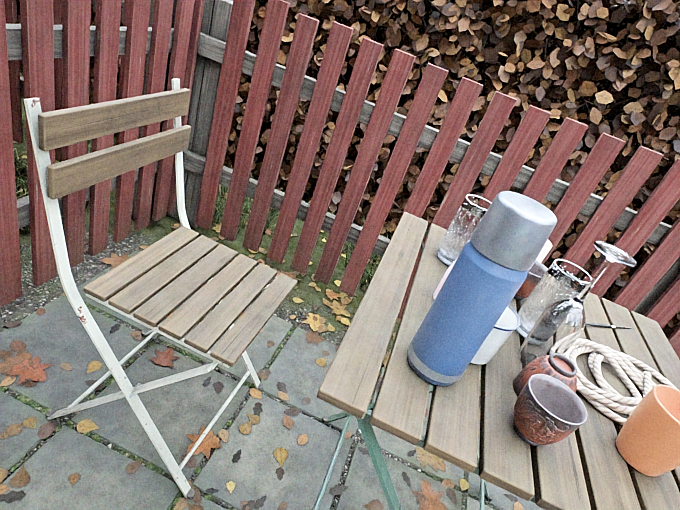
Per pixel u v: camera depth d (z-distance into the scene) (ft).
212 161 5.865
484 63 6.955
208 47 5.300
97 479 3.420
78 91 3.974
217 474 3.742
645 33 5.580
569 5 6.344
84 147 4.324
